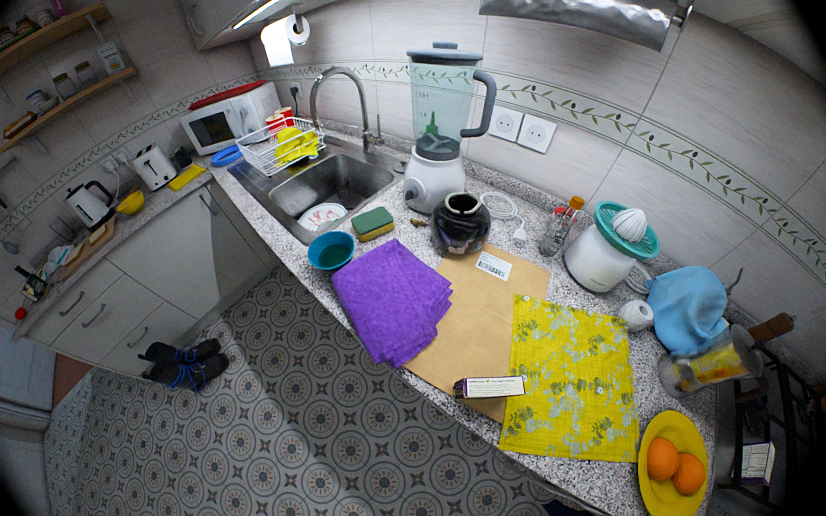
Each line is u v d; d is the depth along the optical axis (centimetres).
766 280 19.1
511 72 42.3
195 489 59.8
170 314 92.9
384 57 60.0
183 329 102.8
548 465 21.7
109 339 64.5
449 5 38.9
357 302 38.0
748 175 17.6
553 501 43.4
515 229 53.0
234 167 82.7
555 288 41.5
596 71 30.5
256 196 65.7
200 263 99.6
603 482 18.1
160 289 84.2
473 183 66.5
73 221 61.3
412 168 51.1
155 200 72.5
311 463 78.2
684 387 20.8
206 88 95.4
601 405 25.5
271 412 92.8
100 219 62.3
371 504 67.2
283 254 49.5
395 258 44.9
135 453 61.9
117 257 61.6
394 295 38.6
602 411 24.9
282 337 121.1
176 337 100.0
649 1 11.7
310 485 71.3
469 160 66.7
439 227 43.7
